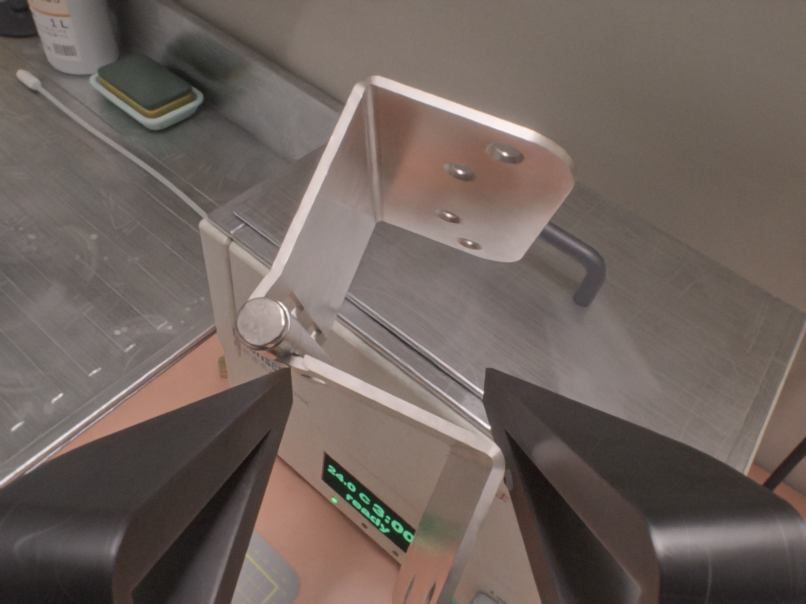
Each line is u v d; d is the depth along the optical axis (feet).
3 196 2.111
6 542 0.221
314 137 2.245
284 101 2.235
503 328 0.985
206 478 0.304
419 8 1.717
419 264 1.047
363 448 1.190
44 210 2.097
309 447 1.393
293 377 1.211
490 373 0.454
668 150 1.494
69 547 0.220
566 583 0.336
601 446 0.303
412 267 1.040
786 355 1.058
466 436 0.385
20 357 1.732
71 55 2.505
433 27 1.724
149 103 2.333
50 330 1.800
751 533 0.227
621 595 0.331
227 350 1.375
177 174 2.295
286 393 0.456
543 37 1.532
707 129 1.406
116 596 0.221
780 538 0.227
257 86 2.287
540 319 1.008
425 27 1.741
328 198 0.455
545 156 0.443
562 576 0.339
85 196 2.165
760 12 1.210
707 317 1.065
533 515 0.369
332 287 0.606
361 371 1.005
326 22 1.973
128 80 2.406
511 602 1.161
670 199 1.565
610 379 0.951
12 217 2.057
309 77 2.177
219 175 2.322
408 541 1.321
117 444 0.297
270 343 0.389
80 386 1.710
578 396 0.923
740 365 1.007
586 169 1.672
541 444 0.346
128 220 2.123
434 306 0.993
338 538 1.545
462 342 0.955
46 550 0.219
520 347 0.965
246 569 1.461
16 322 1.808
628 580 0.338
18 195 2.115
